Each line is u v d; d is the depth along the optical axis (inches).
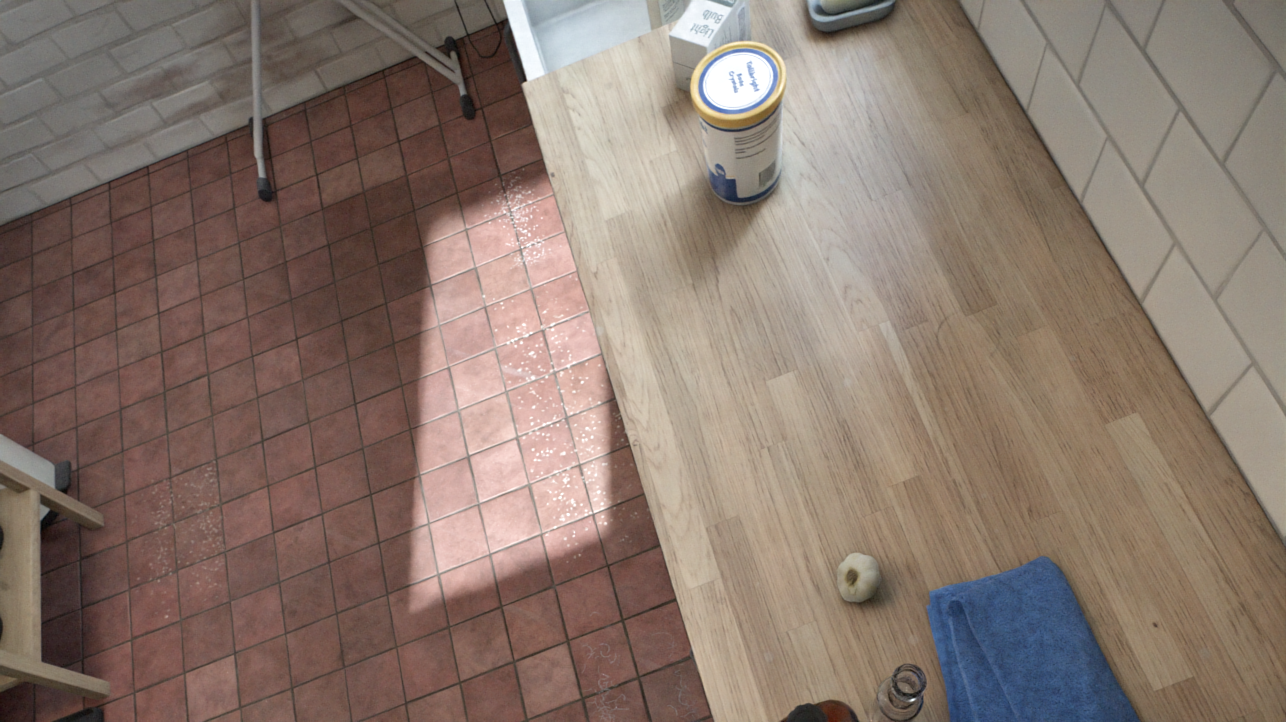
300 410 80.45
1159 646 26.38
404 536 74.27
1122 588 27.12
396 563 73.51
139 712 72.66
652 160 35.89
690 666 66.49
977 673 25.95
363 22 88.92
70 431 84.00
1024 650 25.75
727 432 31.13
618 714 66.13
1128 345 29.81
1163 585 26.96
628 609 68.83
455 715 68.14
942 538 28.57
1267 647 25.88
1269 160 22.60
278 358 82.97
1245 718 25.33
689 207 34.78
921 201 33.12
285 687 71.29
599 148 36.56
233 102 91.82
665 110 36.69
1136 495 28.03
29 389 86.62
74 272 91.21
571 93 37.87
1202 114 24.43
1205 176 25.08
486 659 69.29
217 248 89.03
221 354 84.18
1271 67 21.68
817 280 32.67
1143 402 29.04
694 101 30.71
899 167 33.81
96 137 90.29
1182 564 27.08
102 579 77.70
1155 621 26.64
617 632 68.35
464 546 73.02
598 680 67.26
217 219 90.41
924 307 31.56
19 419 85.52
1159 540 27.44
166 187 93.21
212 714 71.51
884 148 34.22
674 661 66.82
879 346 31.32
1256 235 23.92
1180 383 29.06
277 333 83.98
